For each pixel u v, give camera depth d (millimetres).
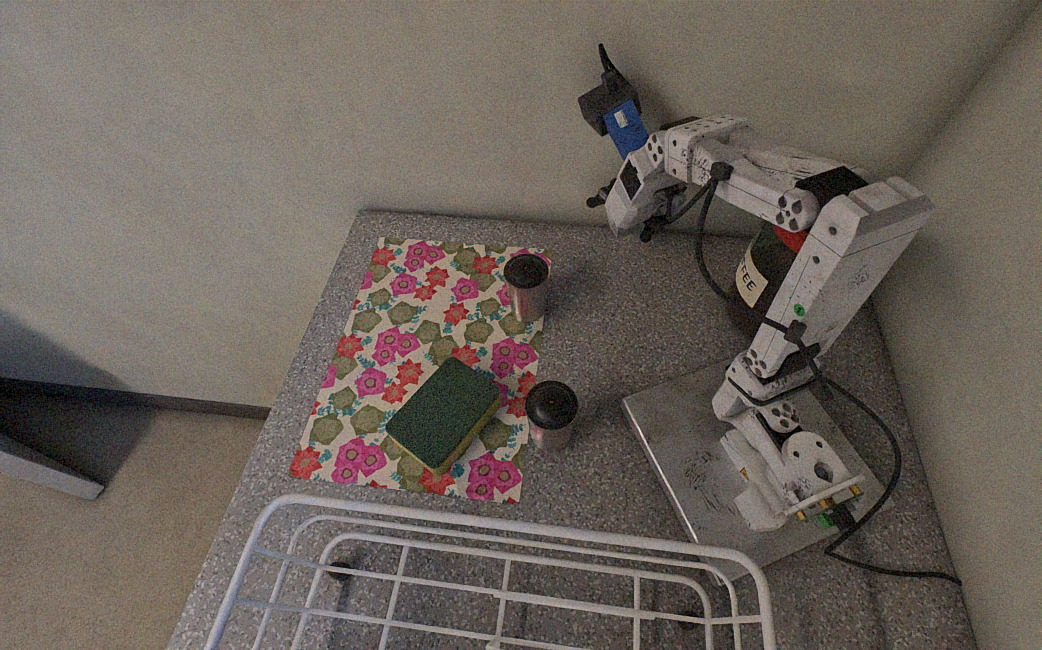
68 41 497
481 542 418
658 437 445
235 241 745
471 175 579
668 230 614
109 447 1427
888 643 373
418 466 454
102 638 1170
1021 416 353
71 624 1187
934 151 468
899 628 378
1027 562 339
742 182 294
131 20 470
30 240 813
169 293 904
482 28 436
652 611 368
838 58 420
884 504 409
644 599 392
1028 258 359
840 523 337
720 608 388
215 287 866
